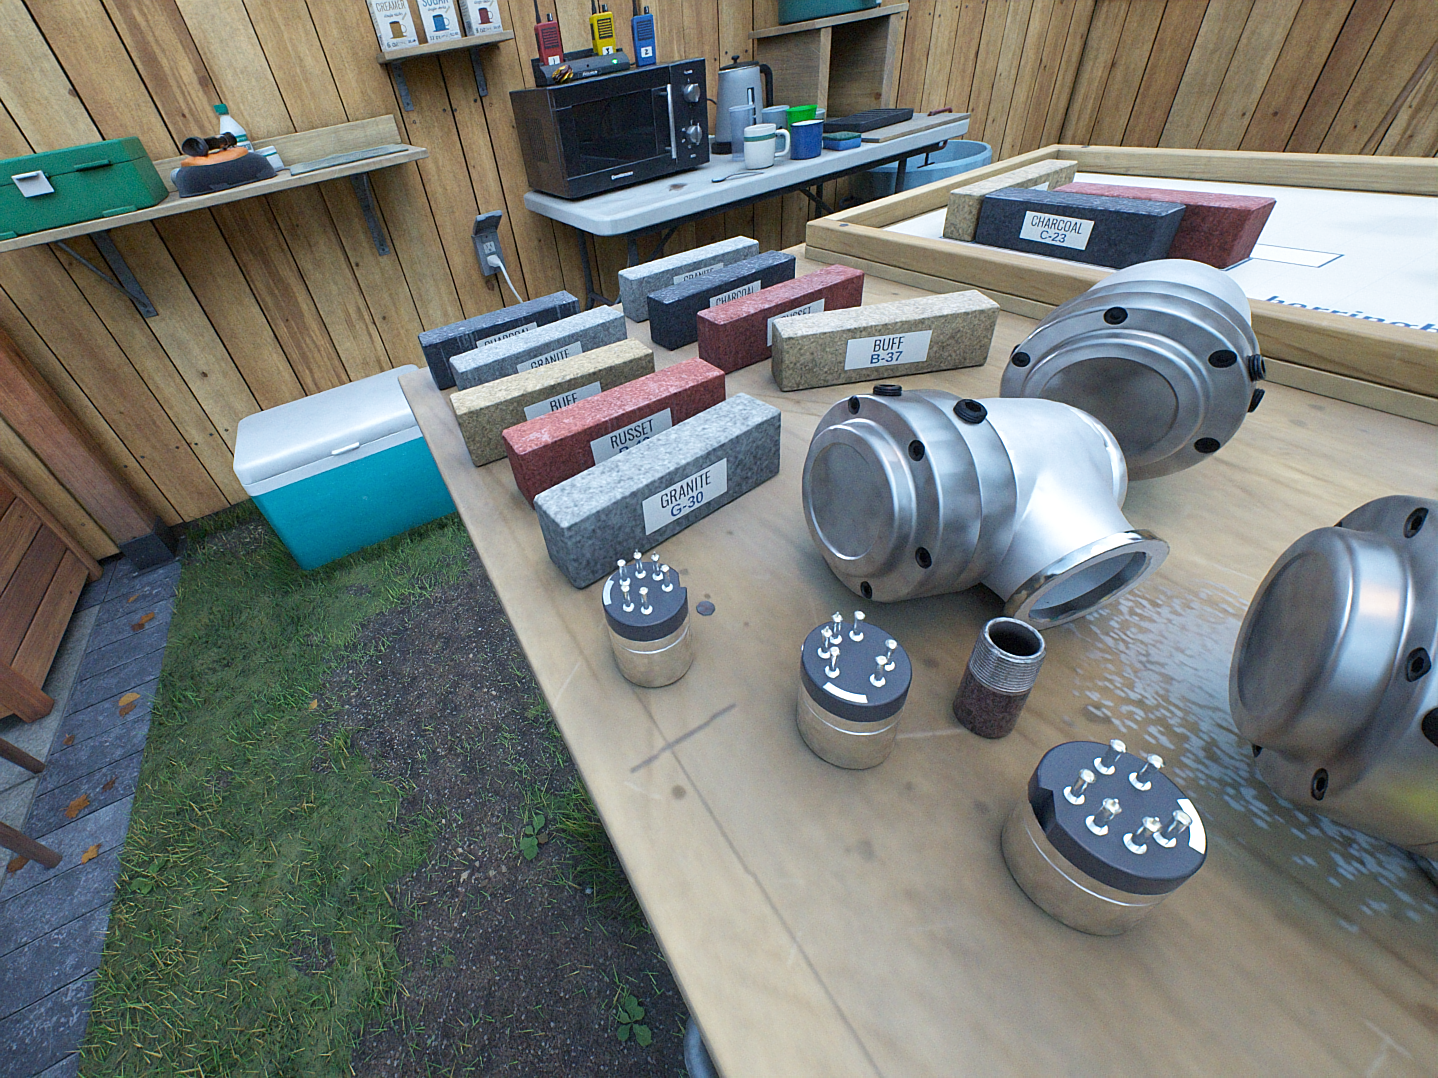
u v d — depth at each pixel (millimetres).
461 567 1558
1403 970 131
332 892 962
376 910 931
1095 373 225
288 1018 837
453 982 843
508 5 1599
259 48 1418
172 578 1716
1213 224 390
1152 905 131
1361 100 1991
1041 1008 135
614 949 846
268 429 1575
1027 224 462
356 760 1148
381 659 1348
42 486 1638
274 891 977
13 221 1126
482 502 330
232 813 1099
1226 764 169
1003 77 2478
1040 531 189
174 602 1622
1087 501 189
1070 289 378
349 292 1763
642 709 212
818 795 179
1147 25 2389
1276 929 140
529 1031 787
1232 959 137
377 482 1603
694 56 1877
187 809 1119
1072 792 135
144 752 1238
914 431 185
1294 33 2063
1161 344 210
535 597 265
